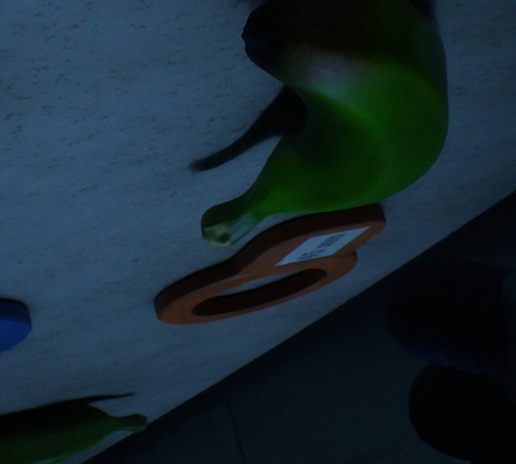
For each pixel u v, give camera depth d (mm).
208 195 299
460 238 458
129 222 303
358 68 190
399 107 200
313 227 340
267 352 617
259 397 629
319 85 191
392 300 129
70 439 545
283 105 252
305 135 230
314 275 406
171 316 394
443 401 134
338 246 362
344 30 188
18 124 225
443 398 134
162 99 232
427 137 213
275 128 265
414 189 349
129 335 440
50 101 219
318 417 572
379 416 521
